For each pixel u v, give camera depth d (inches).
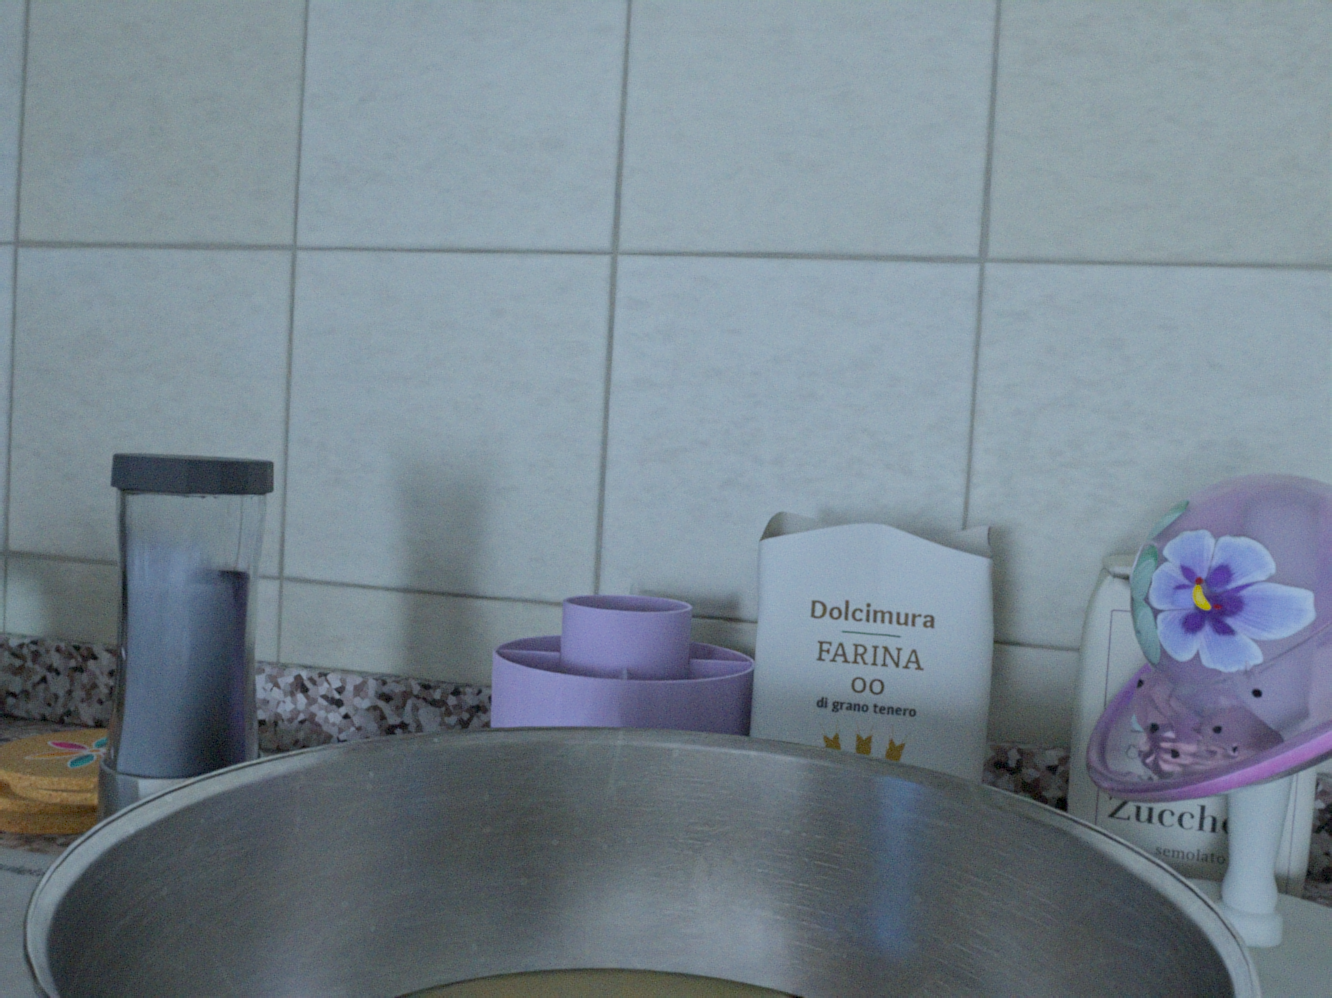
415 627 27.68
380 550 27.80
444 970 13.55
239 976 11.80
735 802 14.56
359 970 12.98
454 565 27.39
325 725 27.47
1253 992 8.11
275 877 12.42
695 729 20.94
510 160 26.79
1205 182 23.50
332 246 27.89
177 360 28.88
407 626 27.73
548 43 26.51
